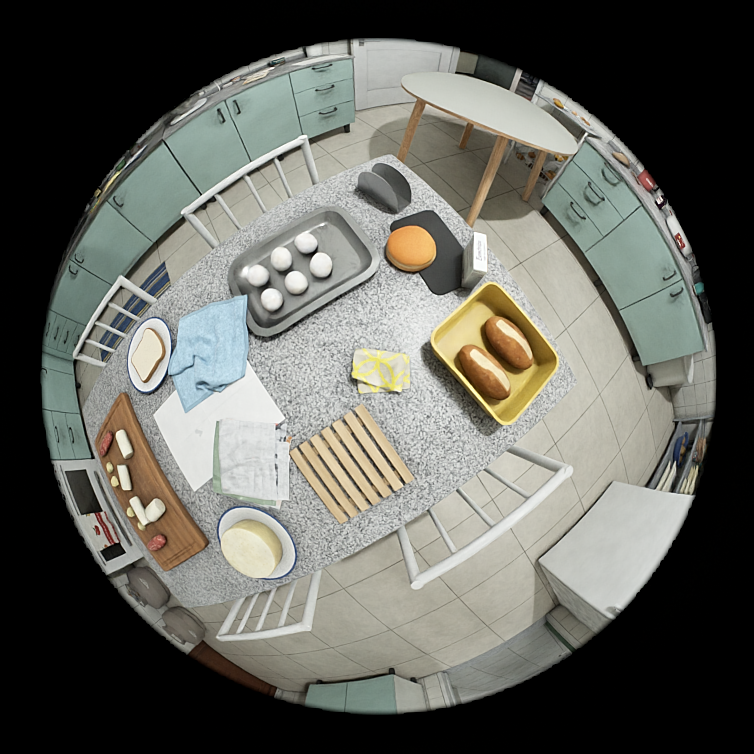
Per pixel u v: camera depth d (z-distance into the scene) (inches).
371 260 21.31
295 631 13.88
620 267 41.06
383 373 20.56
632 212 27.44
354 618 45.53
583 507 48.61
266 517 19.35
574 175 35.83
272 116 38.47
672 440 45.33
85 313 41.31
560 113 29.52
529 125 25.86
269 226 22.48
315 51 22.37
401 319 21.64
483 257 18.67
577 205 41.82
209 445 20.36
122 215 32.10
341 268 21.99
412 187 23.11
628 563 21.86
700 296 17.68
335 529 19.87
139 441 19.22
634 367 52.40
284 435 20.47
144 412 20.49
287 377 21.06
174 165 33.27
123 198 27.59
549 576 41.94
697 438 29.95
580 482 49.31
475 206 46.47
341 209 21.77
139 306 52.12
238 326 20.78
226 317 21.41
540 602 45.51
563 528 48.11
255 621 44.35
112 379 20.73
